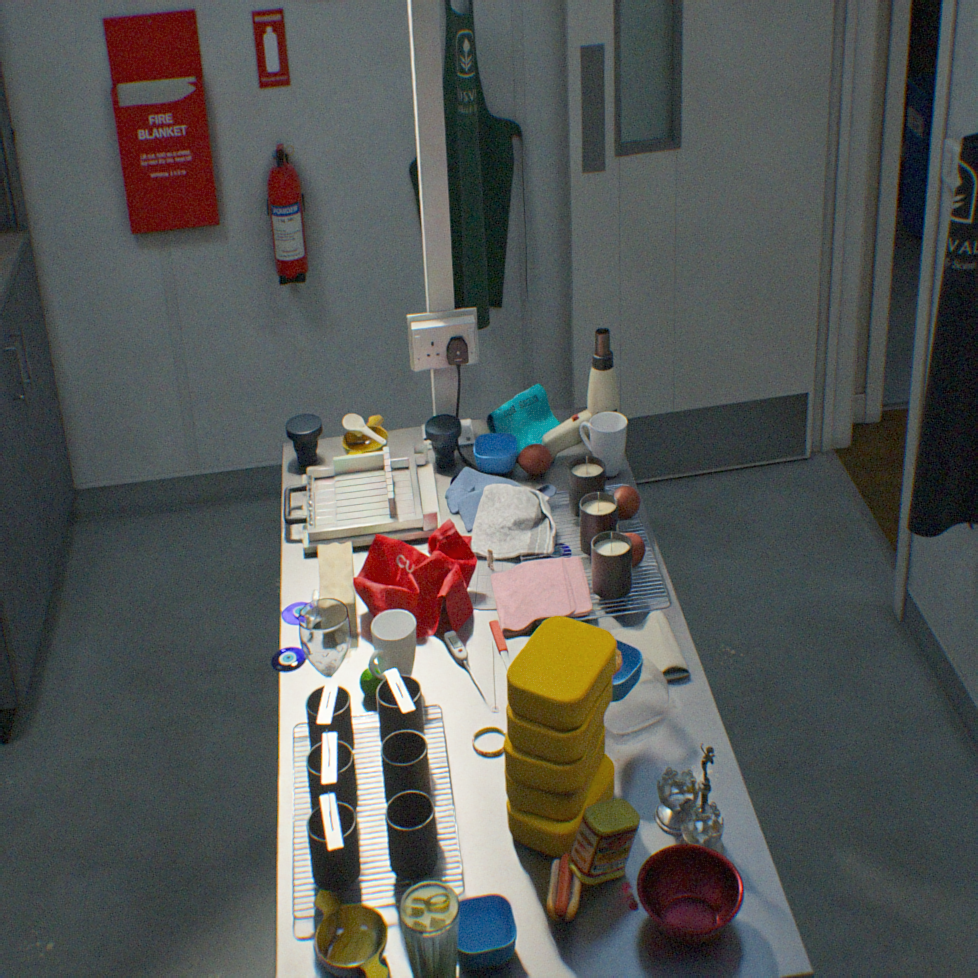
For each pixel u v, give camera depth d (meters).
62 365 4.889
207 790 3.954
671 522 4.871
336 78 4.618
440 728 2.578
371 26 4.567
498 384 5.102
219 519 5.063
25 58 4.484
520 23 4.616
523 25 4.621
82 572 4.850
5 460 4.130
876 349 5.202
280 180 4.608
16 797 3.979
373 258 4.868
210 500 5.147
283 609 2.897
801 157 4.687
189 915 3.594
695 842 2.252
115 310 4.835
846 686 4.137
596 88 4.494
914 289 6.196
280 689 2.695
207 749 4.090
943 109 3.740
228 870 3.709
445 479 3.259
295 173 4.638
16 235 4.620
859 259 4.909
